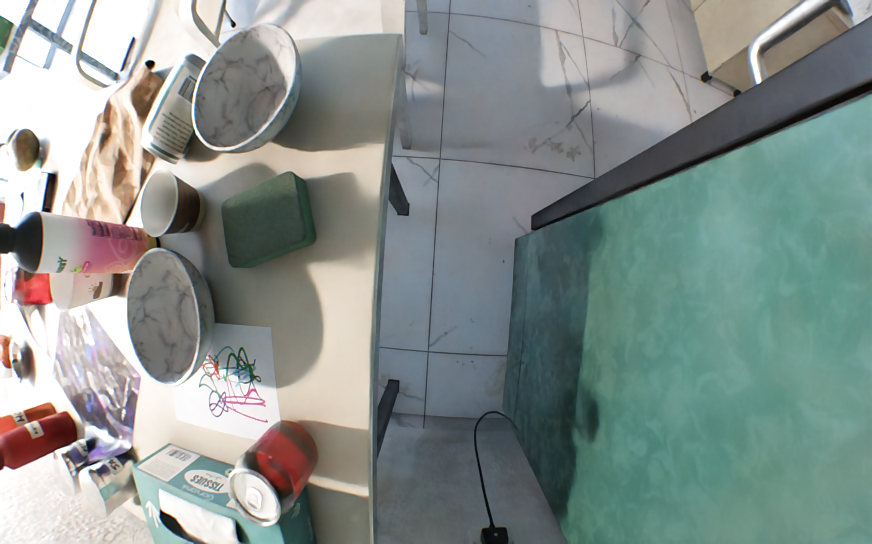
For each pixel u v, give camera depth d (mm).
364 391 296
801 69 106
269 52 279
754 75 161
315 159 306
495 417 1031
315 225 303
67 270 166
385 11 480
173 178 263
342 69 310
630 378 333
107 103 293
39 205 278
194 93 242
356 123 307
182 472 243
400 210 972
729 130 190
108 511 203
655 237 310
